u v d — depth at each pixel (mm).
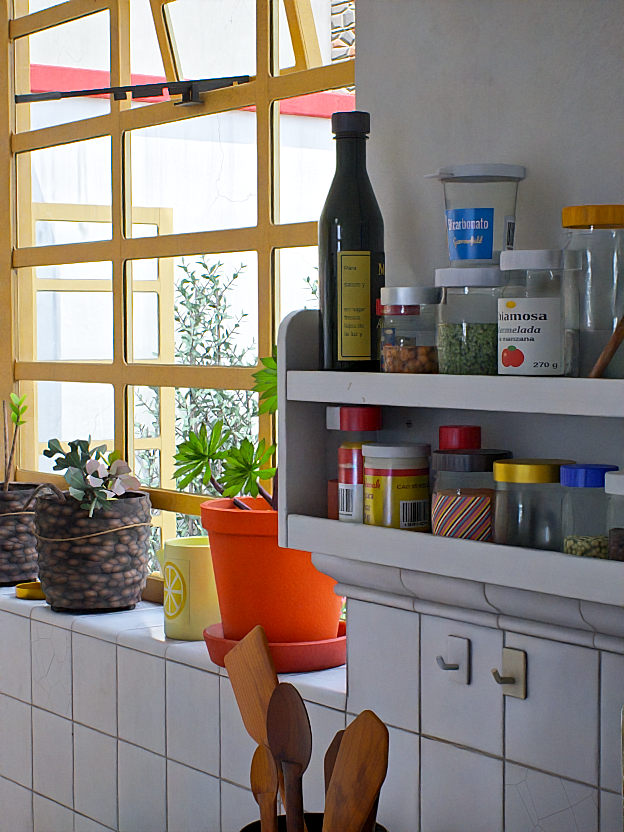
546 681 1364
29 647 2127
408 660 1507
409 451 1384
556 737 1356
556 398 1201
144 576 2087
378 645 1542
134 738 1916
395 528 1387
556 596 1319
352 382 1396
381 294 1381
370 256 1445
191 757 1816
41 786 2112
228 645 1700
